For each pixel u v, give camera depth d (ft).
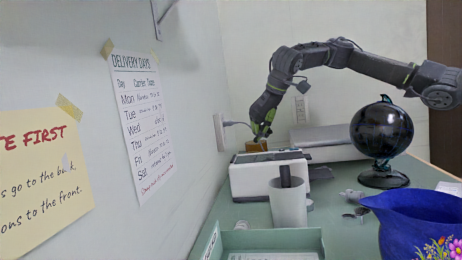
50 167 0.751
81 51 0.935
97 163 0.955
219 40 3.658
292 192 1.587
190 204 1.848
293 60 2.193
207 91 2.679
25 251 0.645
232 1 3.750
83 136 0.901
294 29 3.672
